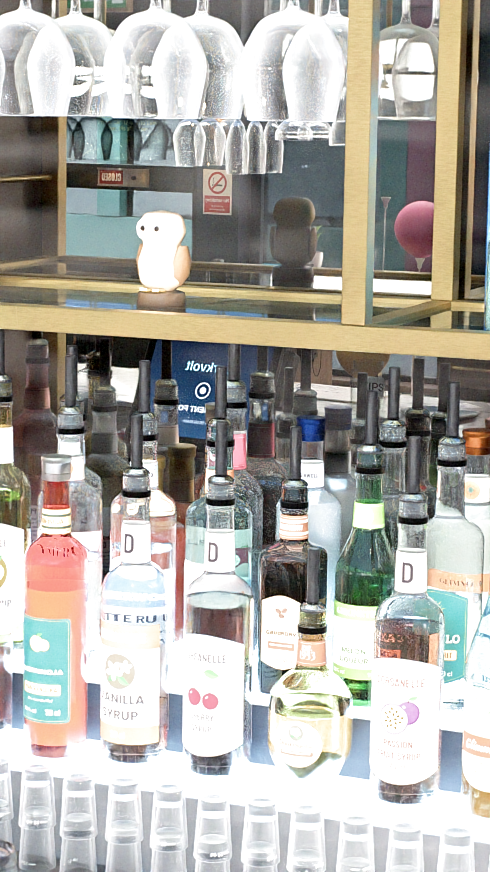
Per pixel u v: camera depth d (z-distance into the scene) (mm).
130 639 2218
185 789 2225
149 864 2233
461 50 2224
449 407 2174
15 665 2377
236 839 2189
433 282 2267
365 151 1975
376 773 2135
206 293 2361
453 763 2191
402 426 2289
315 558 2156
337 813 2150
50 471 2250
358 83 1968
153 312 2095
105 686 2242
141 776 2226
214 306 2216
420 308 2181
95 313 2107
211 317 2060
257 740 2275
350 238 1993
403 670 2102
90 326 2112
